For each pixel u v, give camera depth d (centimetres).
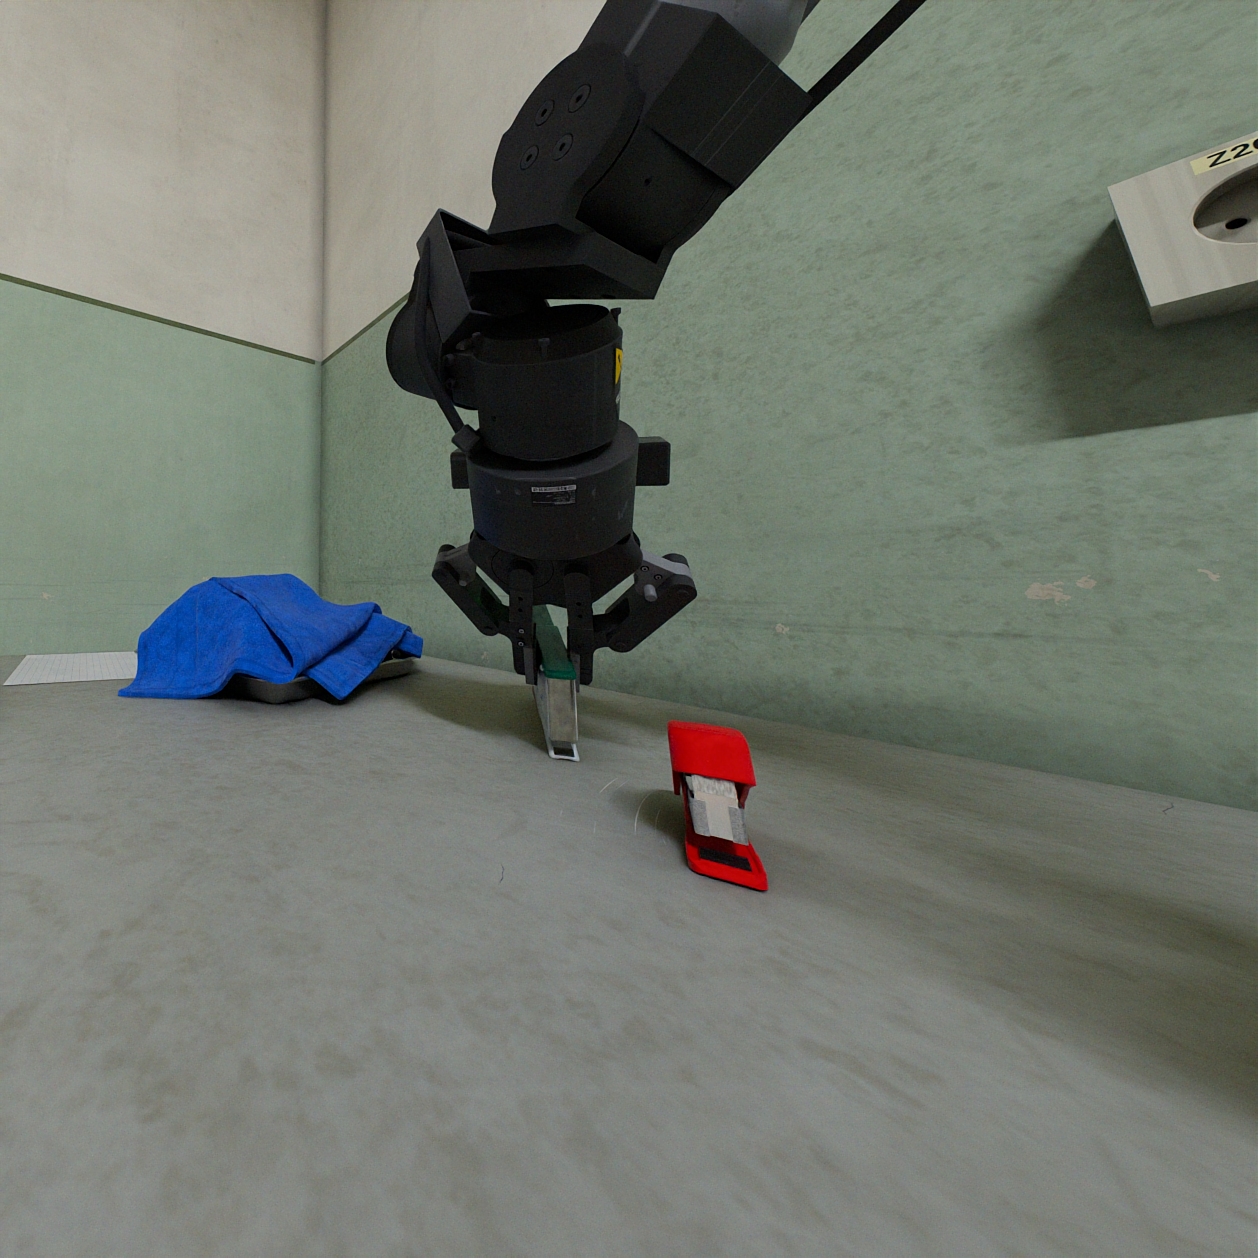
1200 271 23.4
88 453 85.9
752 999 11.3
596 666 50.9
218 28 115.9
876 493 34.9
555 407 19.5
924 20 35.3
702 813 16.9
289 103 123.0
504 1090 9.1
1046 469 29.0
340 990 11.3
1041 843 18.8
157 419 92.9
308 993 11.2
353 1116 8.6
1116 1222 7.3
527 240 19.9
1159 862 17.6
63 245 89.8
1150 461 26.2
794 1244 7.0
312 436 109.5
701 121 16.2
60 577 80.6
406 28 97.3
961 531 31.4
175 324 97.9
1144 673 25.8
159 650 45.3
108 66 100.3
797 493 38.6
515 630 28.9
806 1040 10.2
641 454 27.9
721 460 43.2
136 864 16.2
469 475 24.3
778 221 41.5
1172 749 24.9
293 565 101.8
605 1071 9.5
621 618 27.2
